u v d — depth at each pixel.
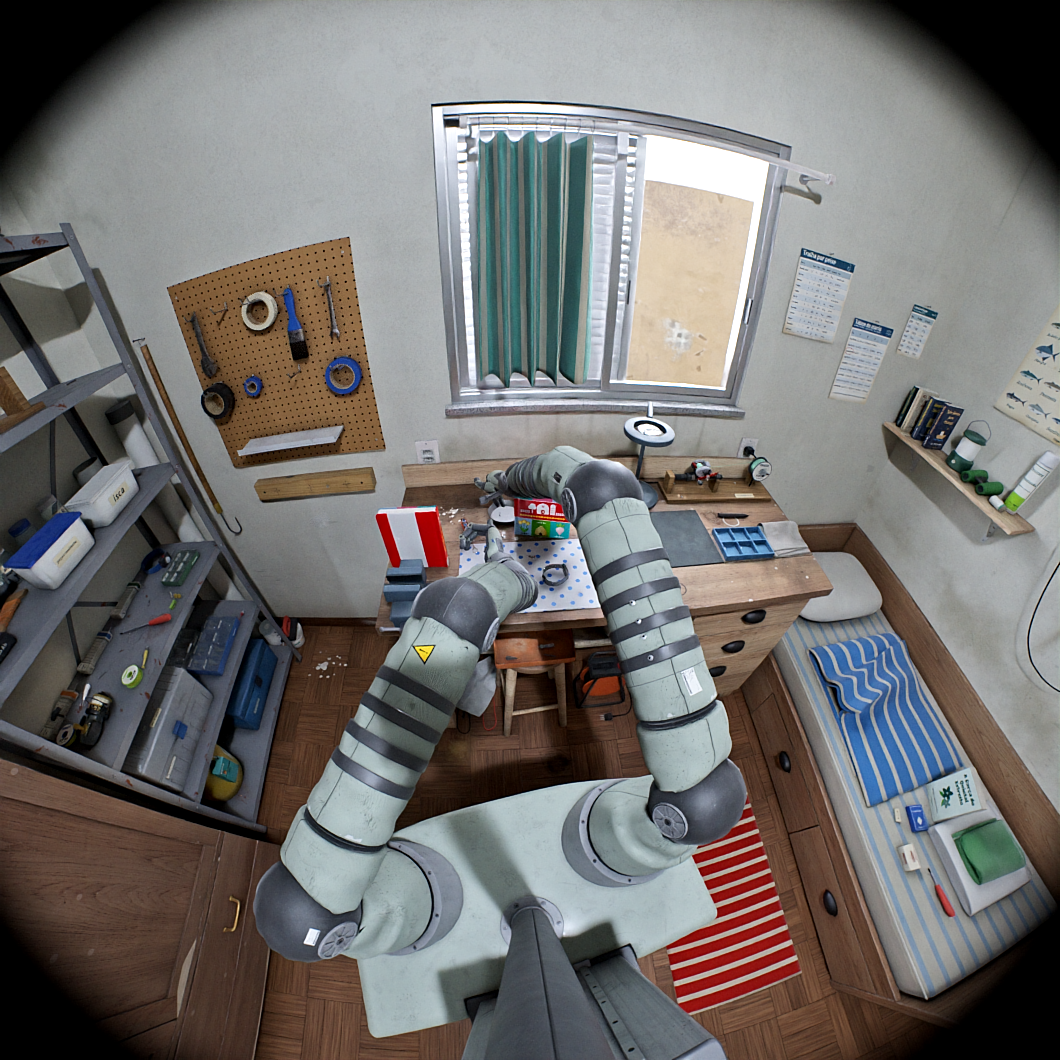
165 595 1.055
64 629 0.779
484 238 0.839
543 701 1.739
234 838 0.865
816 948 0.842
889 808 0.874
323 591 1.815
